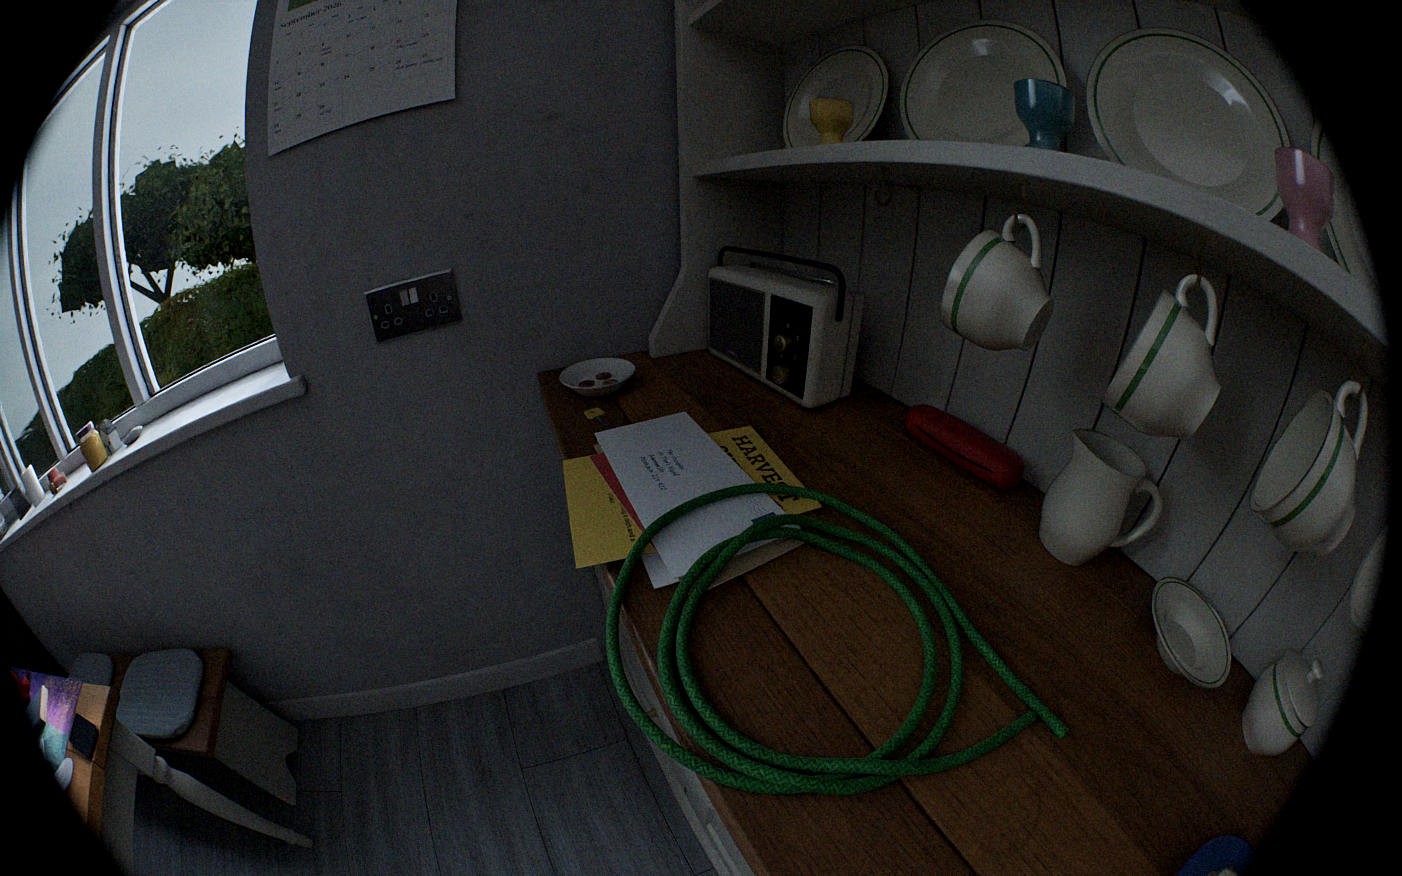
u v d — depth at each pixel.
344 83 0.278
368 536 0.623
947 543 0.295
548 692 0.986
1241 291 0.084
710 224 0.588
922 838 0.113
